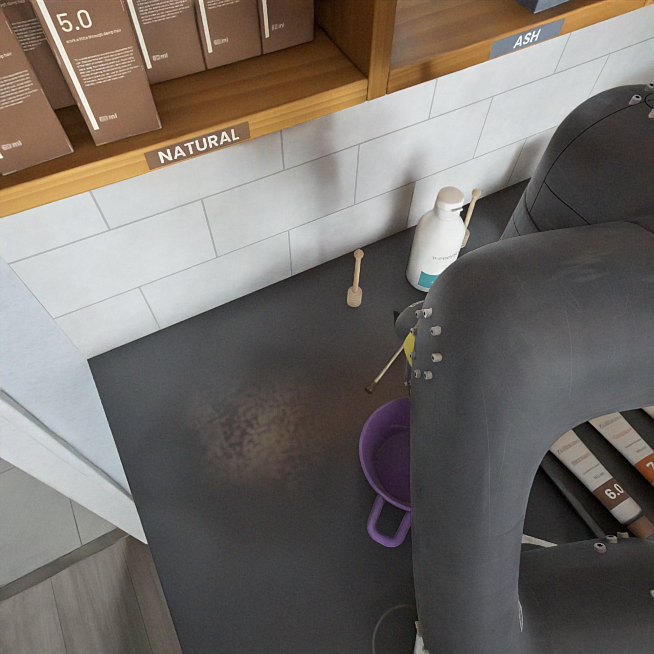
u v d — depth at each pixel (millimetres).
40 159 331
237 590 547
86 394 758
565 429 202
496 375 187
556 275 187
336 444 632
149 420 643
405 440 632
